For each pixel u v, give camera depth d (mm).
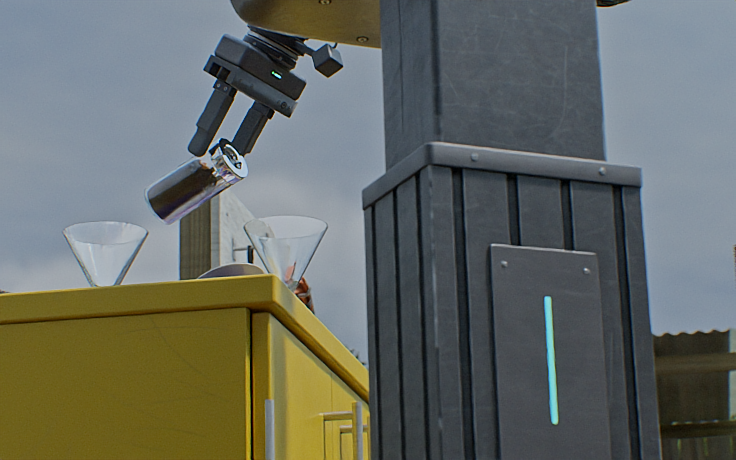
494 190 1127
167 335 1742
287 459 1768
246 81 1836
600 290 1139
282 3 1371
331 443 1996
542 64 1188
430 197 1108
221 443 1701
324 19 1404
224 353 1726
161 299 1749
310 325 1883
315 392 1930
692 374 8874
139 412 1725
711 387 9060
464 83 1158
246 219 3633
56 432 1735
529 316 1110
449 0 1171
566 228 1148
